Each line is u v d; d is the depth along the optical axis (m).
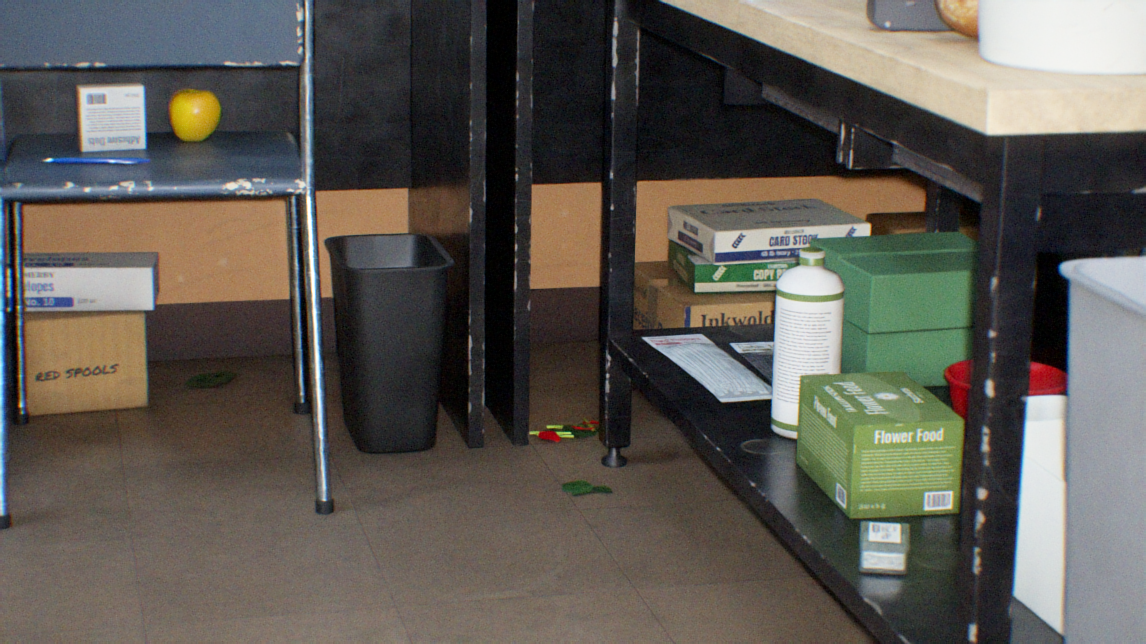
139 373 3.492
